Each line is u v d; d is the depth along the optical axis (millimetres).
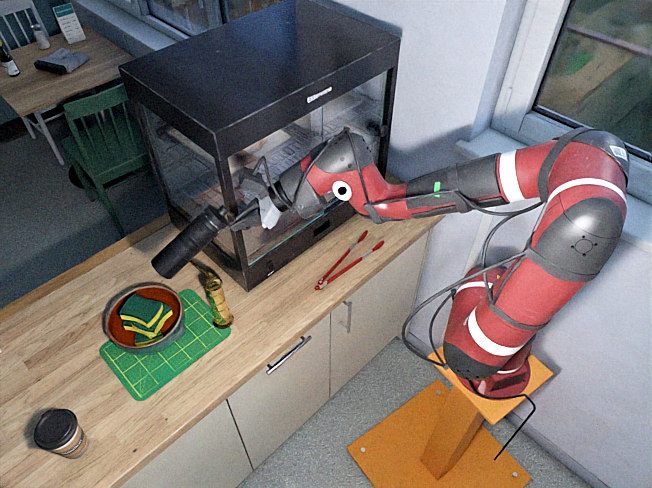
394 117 1592
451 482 1899
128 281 1438
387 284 1733
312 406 1882
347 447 1993
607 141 714
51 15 3242
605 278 1336
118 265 1479
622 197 657
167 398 1195
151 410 1175
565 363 1634
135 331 1272
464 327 914
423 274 1952
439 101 1422
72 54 2664
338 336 1668
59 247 2758
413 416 2077
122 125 2760
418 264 1857
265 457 1817
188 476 1421
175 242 928
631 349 1402
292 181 930
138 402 1189
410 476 1916
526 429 2008
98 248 2750
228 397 1326
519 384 1270
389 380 2201
